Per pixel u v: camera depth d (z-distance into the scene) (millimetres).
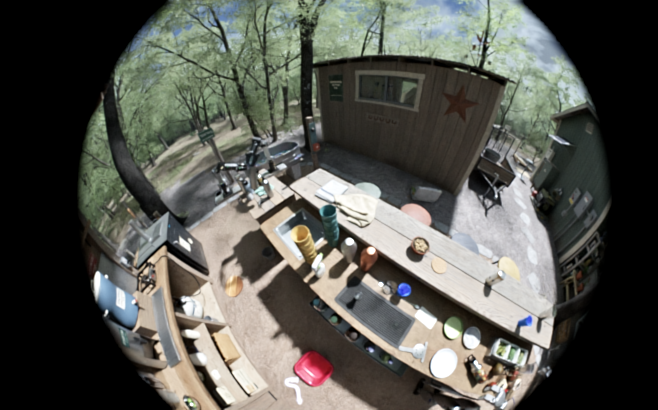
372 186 1696
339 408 588
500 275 481
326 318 832
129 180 908
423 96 2043
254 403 358
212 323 860
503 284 529
